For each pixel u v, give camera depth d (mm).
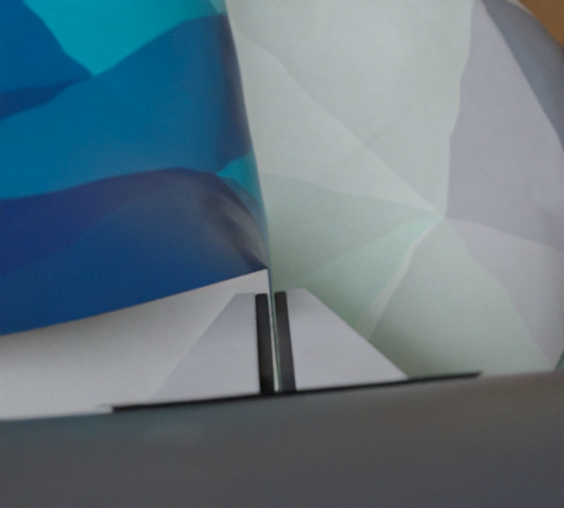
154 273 176
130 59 204
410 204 291
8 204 185
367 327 278
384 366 160
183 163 196
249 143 212
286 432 64
